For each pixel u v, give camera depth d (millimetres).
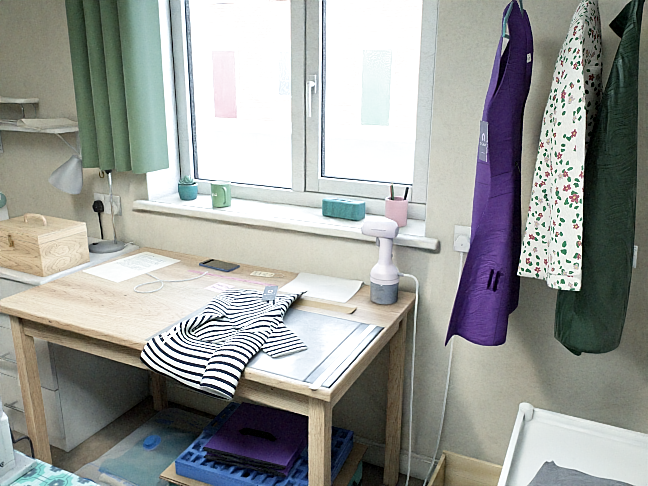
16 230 2110
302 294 1844
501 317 1444
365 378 2174
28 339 1895
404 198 2038
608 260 1254
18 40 2518
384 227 1780
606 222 1232
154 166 2229
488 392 1969
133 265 2199
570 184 1145
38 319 1754
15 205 2810
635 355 1729
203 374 1455
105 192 2522
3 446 921
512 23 1298
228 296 1831
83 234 2223
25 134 2651
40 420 1981
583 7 1212
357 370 1490
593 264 1256
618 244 1250
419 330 2024
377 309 1812
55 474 946
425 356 2039
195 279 2058
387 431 2067
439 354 2013
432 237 1915
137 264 2210
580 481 1033
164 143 2271
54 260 2123
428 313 1992
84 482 929
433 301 1972
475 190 1515
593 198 1227
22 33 2497
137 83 2098
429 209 1895
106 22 2066
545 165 1325
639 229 1638
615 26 1255
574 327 1307
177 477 1827
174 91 2476
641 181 1605
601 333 1299
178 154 2553
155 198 2457
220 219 2228
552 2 1589
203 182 2539
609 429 1247
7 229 2124
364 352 1534
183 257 2299
